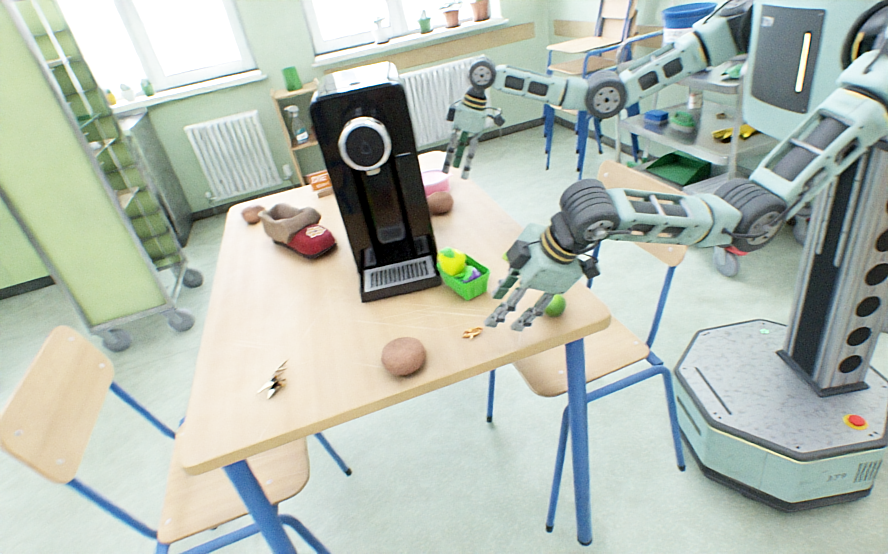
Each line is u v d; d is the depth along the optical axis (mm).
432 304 1071
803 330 1332
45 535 1675
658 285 2251
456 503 1517
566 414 1193
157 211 2725
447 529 1453
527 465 1586
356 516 1538
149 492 1753
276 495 1093
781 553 1251
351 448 1765
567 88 1238
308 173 4069
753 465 1274
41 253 2219
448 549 1403
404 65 3927
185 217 3665
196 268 3222
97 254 2309
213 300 1248
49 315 3018
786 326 1538
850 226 1111
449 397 1891
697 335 1571
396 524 1493
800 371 1372
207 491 1134
